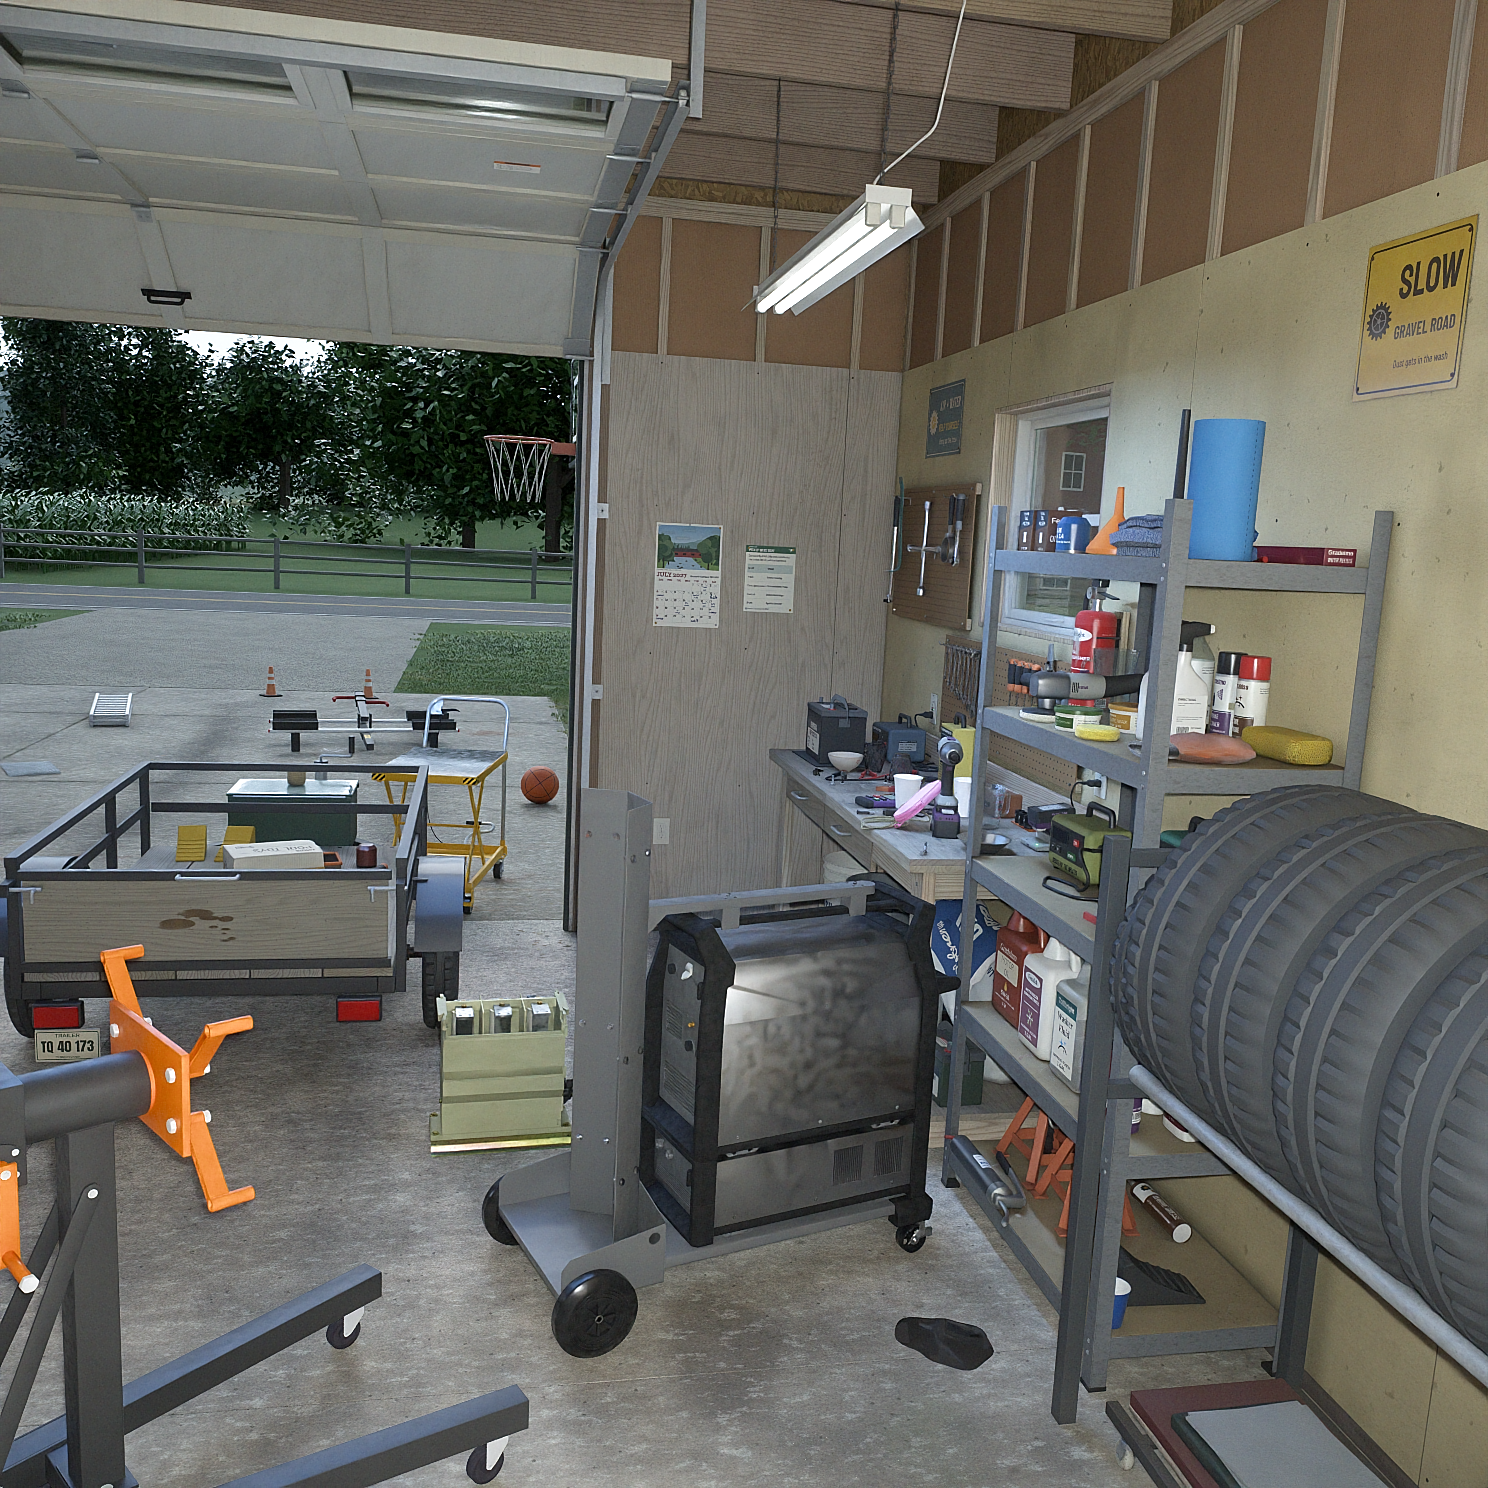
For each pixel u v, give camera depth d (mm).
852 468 5657
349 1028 4545
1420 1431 2458
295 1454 2470
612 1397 2677
